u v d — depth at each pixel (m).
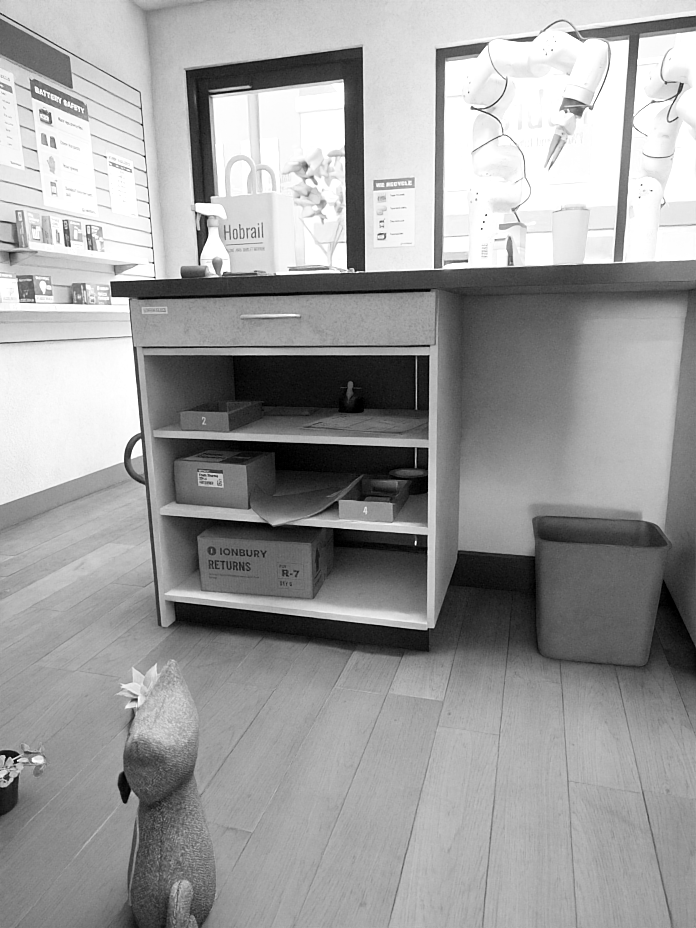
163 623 1.757
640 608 1.479
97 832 1.055
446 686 1.457
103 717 1.363
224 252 1.812
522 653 1.594
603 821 1.061
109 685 1.482
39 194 2.717
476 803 1.105
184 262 3.652
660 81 1.808
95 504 2.965
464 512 1.963
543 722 1.322
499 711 1.361
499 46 1.764
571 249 1.459
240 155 1.779
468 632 1.704
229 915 0.904
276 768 1.199
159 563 1.717
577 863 0.981
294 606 1.648
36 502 2.801
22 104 2.607
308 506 1.671
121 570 2.170
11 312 2.601
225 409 1.833
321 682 1.481
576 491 1.858
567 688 1.442
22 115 2.609
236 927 0.886
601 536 1.646
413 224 3.264
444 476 1.597
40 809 1.107
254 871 0.976
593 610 1.506
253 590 1.714
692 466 1.536
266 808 1.103
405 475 1.854
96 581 2.081
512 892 0.933
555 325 1.775
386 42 3.116
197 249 3.646
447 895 0.930
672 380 1.726
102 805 1.114
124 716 1.365
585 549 1.469
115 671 1.542
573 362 1.784
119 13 3.194
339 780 1.165
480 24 2.990
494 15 2.967
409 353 1.412
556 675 1.494
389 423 1.661
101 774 1.191
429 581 1.517
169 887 0.836
